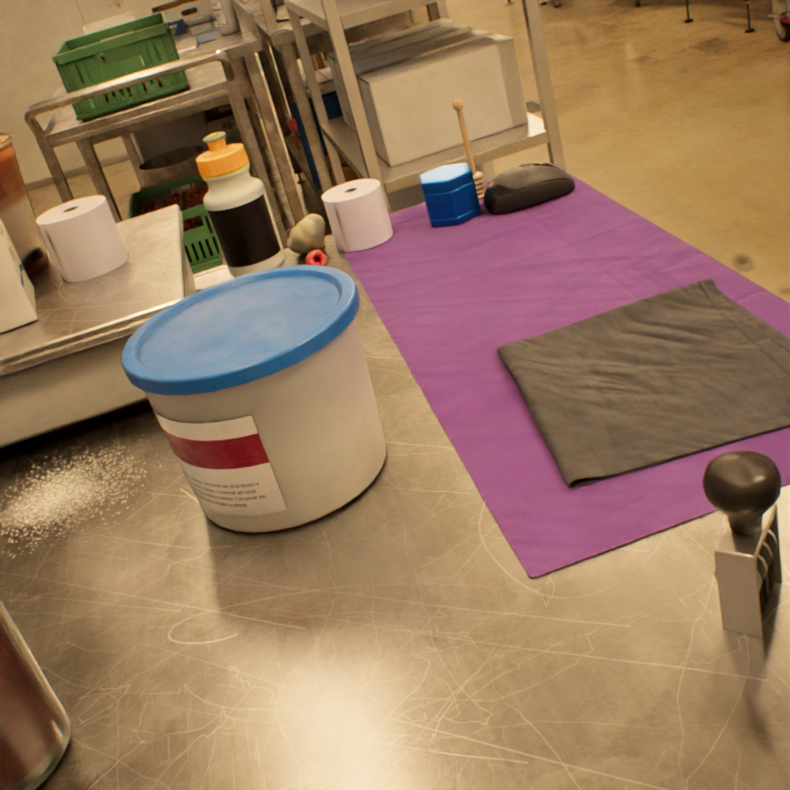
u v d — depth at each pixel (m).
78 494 0.715
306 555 0.580
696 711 0.413
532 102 4.987
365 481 0.622
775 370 0.617
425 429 0.673
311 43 3.603
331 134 2.979
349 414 0.598
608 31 6.054
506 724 0.432
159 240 0.911
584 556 0.515
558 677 0.448
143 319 0.751
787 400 0.588
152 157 4.613
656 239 0.852
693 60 4.898
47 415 0.780
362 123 2.304
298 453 0.581
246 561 0.590
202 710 0.488
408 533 0.573
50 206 5.708
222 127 4.088
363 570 0.554
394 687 0.469
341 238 1.025
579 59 5.572
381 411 0.711
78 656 0.551
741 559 0.420
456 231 1.002
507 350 0.724
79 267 0.853
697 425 0.589
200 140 4.629
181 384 0.548
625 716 0.420
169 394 0.557
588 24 6.415
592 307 0.770
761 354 0.637
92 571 0.623
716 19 5.582
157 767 0.462
